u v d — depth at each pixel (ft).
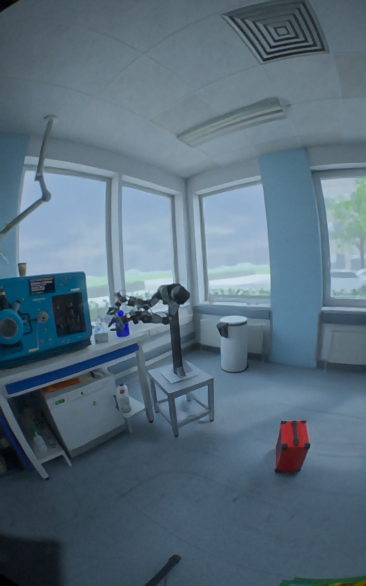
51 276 3.470
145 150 7.157
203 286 11.456
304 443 3.042
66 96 3.142
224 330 8.187
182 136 6.220
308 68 2.439
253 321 9.442
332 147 5.983
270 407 5.756
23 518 1.247
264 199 8.203
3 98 1.983
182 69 3.072
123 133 5.720
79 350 4.049
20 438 2.469
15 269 4.604
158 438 4.769
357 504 1.554
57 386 3.680
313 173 7.283
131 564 1.083
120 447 4.311
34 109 3.080
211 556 1.373
